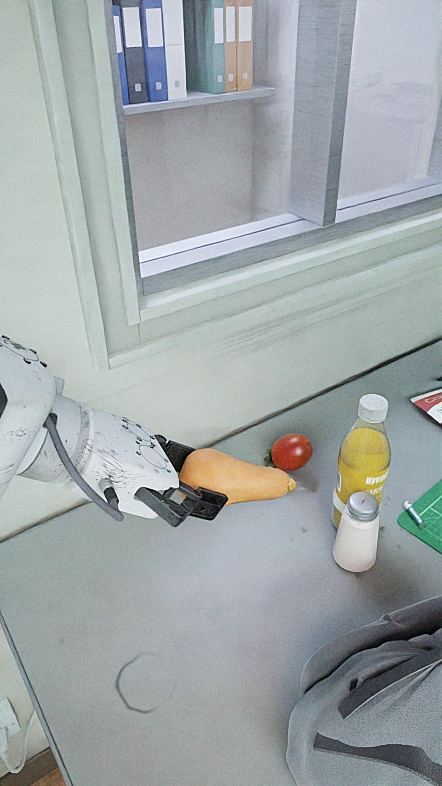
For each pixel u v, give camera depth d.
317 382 1.116
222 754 0.573
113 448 0.493
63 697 0.623
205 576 0.748
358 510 0.693
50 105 0.590
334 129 0.865
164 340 0.820
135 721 0.601
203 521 0.824
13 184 0.623
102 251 0.709
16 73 0.574
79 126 0.622
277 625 0.688
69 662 0.655
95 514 0.839
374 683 0.462
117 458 0.487
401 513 0.825
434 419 1.005
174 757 0.572
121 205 0.686
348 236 0.994
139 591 0.731
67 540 0.801
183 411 0.943
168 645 0.670
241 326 0.925
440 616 0.577
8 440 0.350
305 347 1.044
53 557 0.777
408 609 0.577
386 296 1.110
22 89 0.584
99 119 0.630
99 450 0.479
